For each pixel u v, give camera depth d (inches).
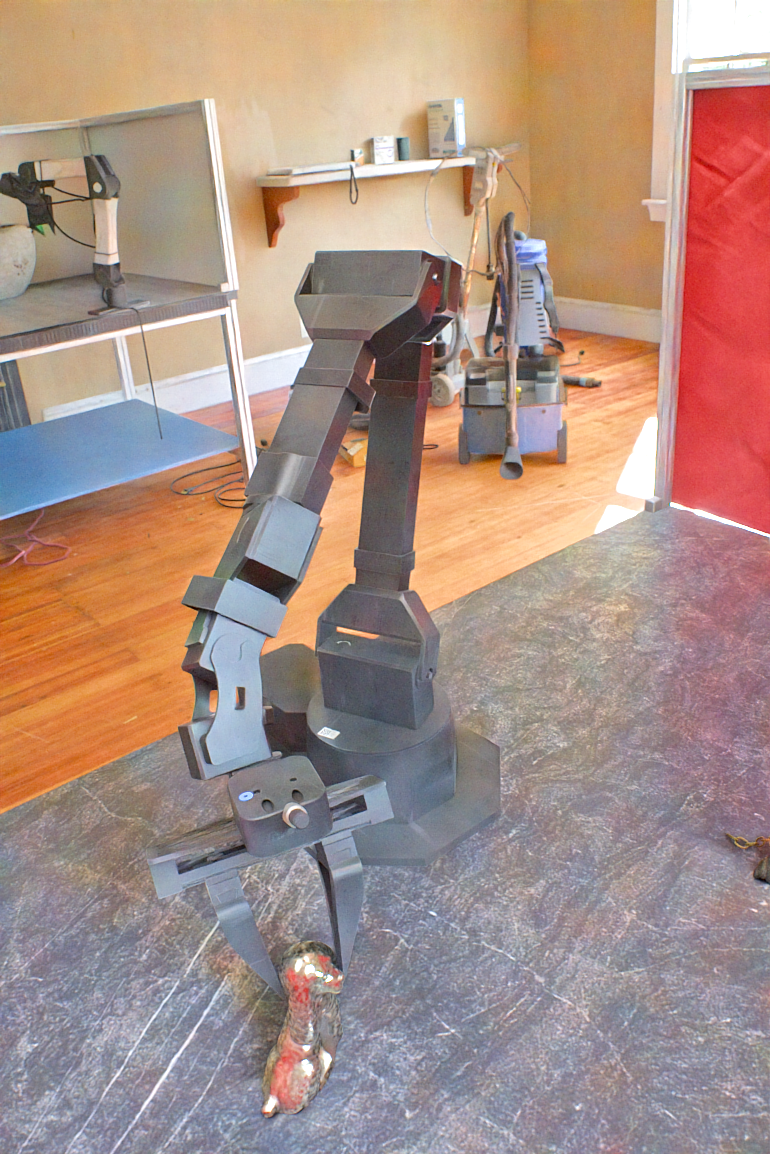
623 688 36.76
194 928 27.20
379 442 29.15
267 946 26.42
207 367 185.99
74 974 25.92
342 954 22.59
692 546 47.76
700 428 49.73
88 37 152.66
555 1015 23.66
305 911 27.52
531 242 195.18
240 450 133.98
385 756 29.07
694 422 49.89
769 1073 21.67
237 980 25.40
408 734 29.68
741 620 40.75
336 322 25.45
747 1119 20.69
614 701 36.01
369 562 29.58
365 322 25.06
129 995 25.16
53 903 28.46
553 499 130.57
